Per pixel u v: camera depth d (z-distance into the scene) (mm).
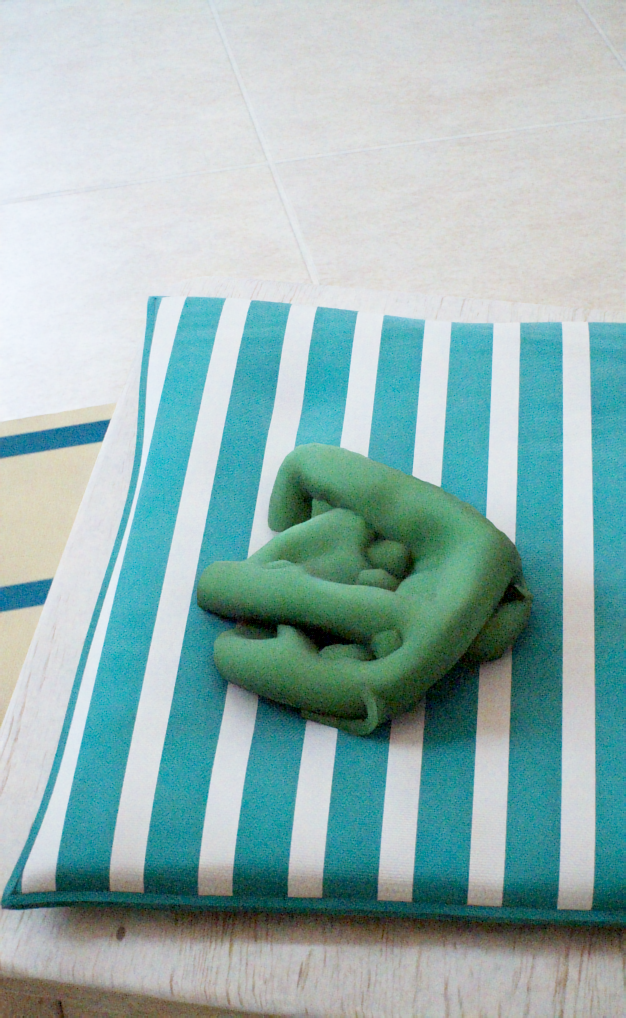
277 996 695
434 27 2074
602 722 746
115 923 720
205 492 846
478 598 750
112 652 782
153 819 719
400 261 1761
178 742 744
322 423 882
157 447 874
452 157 1885
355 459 805
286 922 719
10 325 1707
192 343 926
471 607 747
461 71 2005
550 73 1999
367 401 888
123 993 702
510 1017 686
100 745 746
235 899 709
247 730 754
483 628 759
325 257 1768
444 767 731
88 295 1736
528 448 861
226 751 742
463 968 702
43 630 831
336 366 908
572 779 725
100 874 709
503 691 758
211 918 721
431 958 705
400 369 903
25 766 776
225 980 701
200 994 698
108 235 1803
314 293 999
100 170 1884
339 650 752
